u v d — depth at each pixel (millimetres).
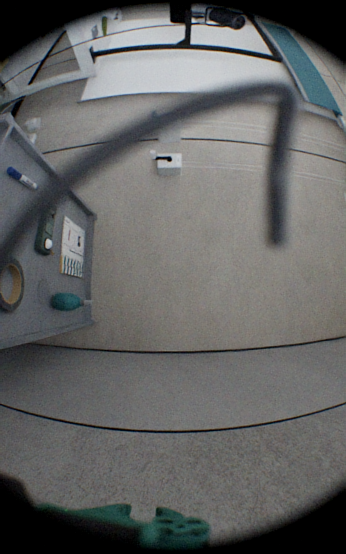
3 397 419
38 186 541
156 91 1116
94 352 1037
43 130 1188
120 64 1147
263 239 1120
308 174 1153
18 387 503
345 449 223
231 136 1171
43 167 564
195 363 883
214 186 1143
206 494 202
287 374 658
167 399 539
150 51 1162
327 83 1244
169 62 1145
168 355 1026
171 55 1155
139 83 1125
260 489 196
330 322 1084
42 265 619
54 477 206
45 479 196
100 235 1124
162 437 358
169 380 687
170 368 820
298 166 1157
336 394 435
